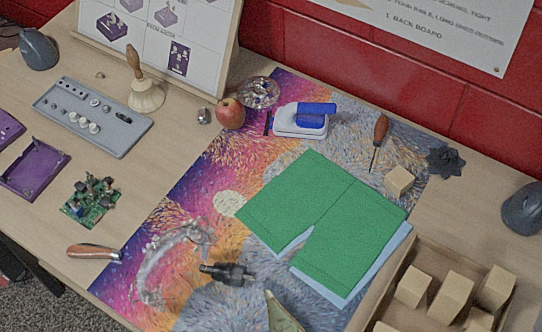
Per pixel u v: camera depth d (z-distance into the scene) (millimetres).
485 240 978
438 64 995
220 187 1051
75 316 1793
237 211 1015
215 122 1143
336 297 920
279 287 935
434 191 1039
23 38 1201
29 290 1846
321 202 1020
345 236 980
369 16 1000
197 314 909
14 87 1214
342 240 975
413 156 1085
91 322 1781
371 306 914
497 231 988
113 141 1116
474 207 1018
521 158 1046
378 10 978
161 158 1093
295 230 988
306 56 1184
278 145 1105
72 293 1840
